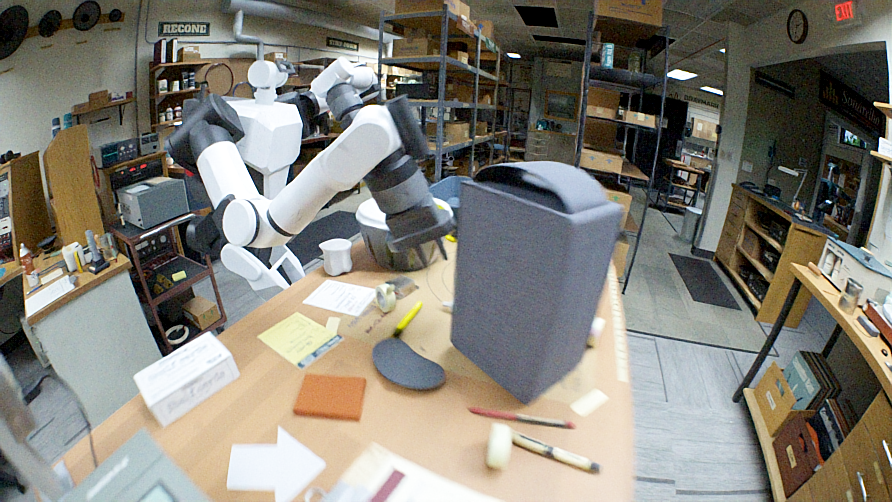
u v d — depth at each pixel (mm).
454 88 3291
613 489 330
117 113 1769
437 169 2666
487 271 474
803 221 1615
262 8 2606
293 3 3232
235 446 356
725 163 2768
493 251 456
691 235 3609
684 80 6200
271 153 725
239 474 318
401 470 364
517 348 458
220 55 2614
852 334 534
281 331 599
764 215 2331
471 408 464
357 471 357
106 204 1623
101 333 903
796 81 1981
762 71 2173
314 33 3762
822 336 1688
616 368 547
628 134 7807
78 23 1000
